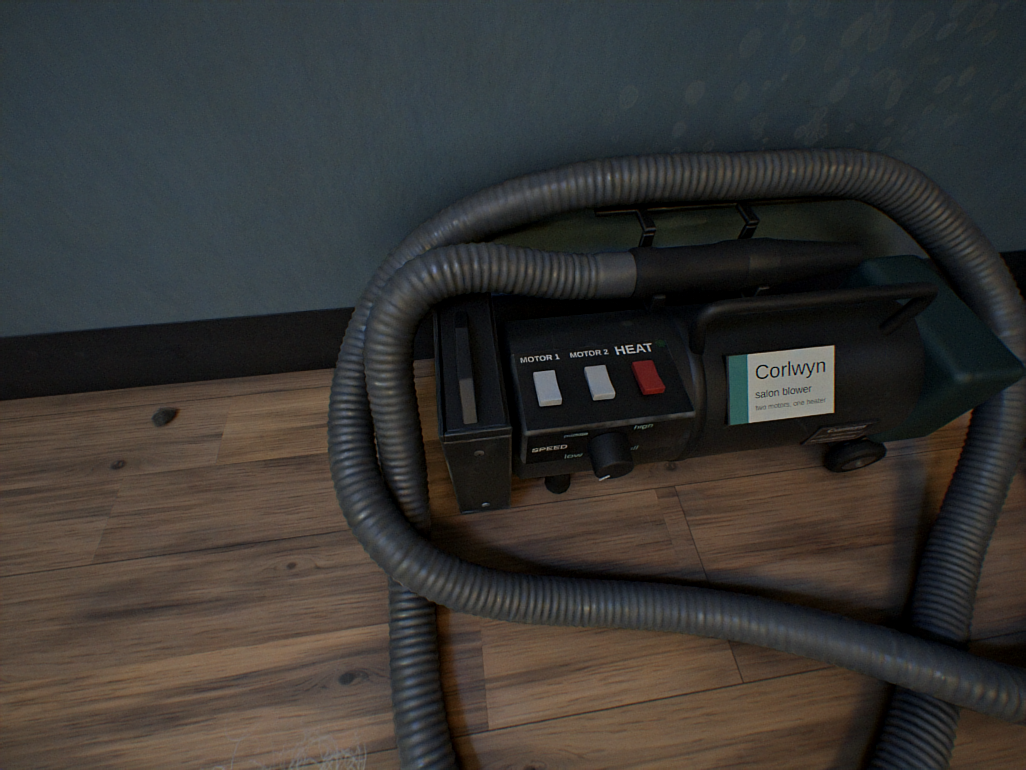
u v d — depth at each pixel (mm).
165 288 457
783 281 423
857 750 380
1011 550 479
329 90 334
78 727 375
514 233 464
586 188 387
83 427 531
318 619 425
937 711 363
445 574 371
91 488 490
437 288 355
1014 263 623
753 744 381
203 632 416
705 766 372
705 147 415
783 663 415
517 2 307
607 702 395
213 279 457
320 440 530
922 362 401
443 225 401
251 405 554
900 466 531
